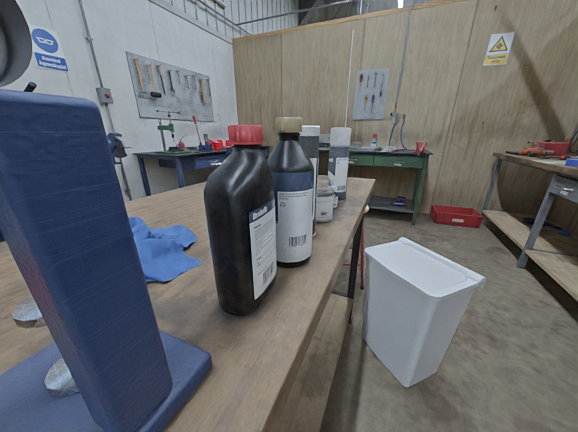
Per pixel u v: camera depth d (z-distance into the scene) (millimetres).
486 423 937
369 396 1032
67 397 184
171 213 666
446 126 2956
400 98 3056
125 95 2398
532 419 951
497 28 2502
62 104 103
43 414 173
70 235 112
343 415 963
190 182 3346
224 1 3446
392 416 960
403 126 3145
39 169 99
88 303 124
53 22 1843
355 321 1441
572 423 938
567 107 2484
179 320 288
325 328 1154
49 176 102
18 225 99
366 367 1159
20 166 94
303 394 864
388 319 1063
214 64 3443
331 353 1024
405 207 3019
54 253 108
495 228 2846
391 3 6754
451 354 1228
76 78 2021
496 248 2354
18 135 92
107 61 2212
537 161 1885
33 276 113
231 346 254
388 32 2884
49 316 124
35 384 194
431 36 2736
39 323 162
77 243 115
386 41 2921
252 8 4059
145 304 155
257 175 256
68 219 111
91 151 115
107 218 126
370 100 3187
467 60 2678
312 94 3481
